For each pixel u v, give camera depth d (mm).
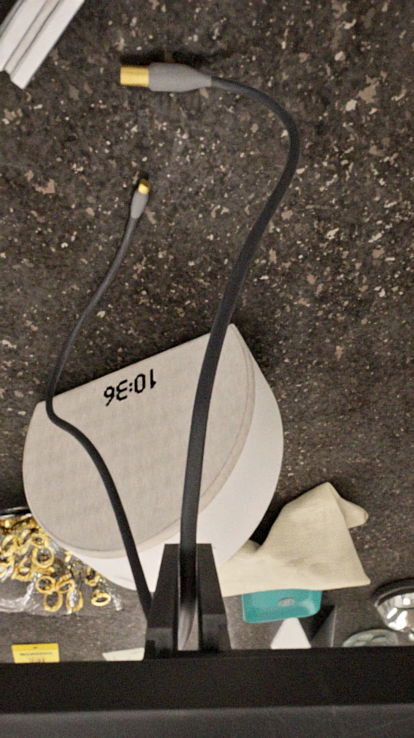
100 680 88
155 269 421
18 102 329
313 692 84
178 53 319
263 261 425
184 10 304
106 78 325
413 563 831
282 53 324
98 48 313
